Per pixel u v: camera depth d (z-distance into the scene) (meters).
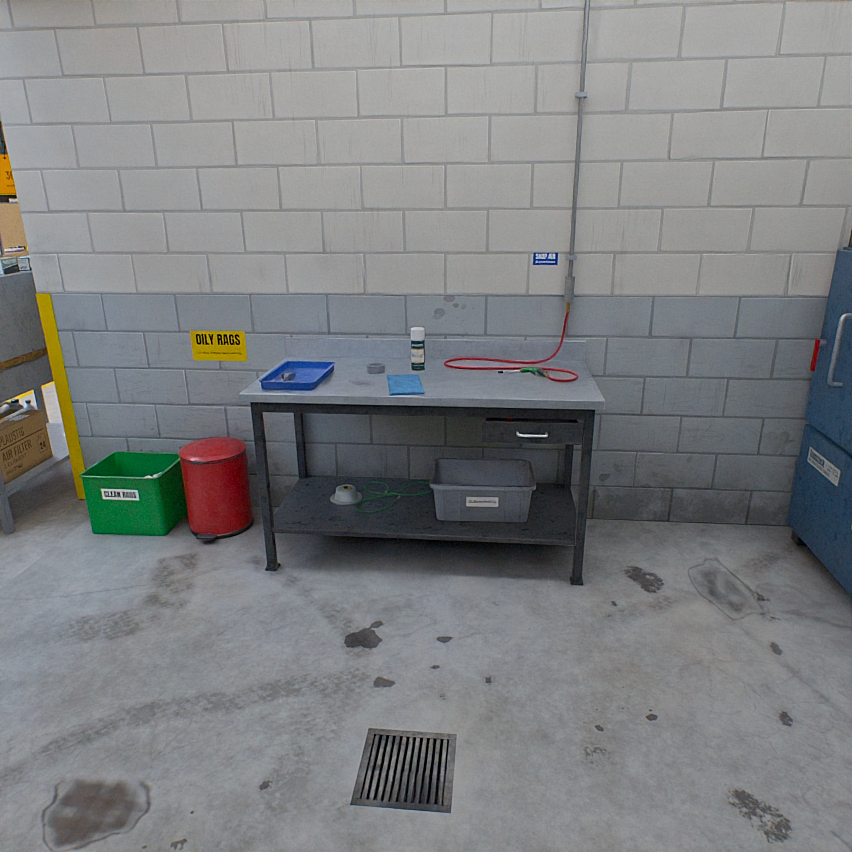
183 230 3.324
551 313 3.278
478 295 3.286
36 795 1.986
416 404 2.770
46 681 2.454
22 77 3.157
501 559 3.240
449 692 2.379
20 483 3.609
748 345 3.234
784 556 3.242
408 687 2.405
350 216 3.219
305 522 3.158
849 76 2.815
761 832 1.849
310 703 2.334
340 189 3.180
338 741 2.171
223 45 3.021
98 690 2.406
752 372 3.276
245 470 3.483
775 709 2.286
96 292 3.482
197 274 3.393
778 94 2.864
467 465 3.368
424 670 2.490
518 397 2.737
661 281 3.174
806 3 2.744
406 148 3.088
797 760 2.081
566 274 3.207
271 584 3.051
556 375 3.061
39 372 3.726
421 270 3.272
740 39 2.810
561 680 2.432
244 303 3.418
